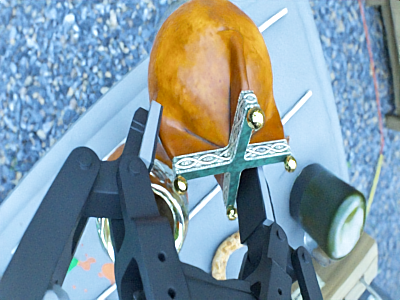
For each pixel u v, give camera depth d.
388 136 1.495
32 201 0.246
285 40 0.290
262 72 0.128
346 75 1.253
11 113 0.815
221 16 0.122
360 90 1.299
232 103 0.117
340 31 1.169
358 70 1.271
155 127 0.107
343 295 0.327
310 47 0.304
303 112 0.322
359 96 1.320
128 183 0.081
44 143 0.888
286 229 0.363
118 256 0.082
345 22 1.164
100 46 0.882
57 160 0.246
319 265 0.369
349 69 1.235
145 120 0.112
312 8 1.092
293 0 0.281
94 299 0.298
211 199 0.311
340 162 0.368
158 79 0.130
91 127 0.250
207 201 0.304
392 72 1.243
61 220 0.060
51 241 0.055
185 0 0.145
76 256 0.277
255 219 0.120
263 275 0.090
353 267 0.325
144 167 0.089
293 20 0.287
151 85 0.137
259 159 0.127
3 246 0.244
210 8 0.125
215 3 0.129
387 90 1.387
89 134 0.251
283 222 0.357
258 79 0.126
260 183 0.128
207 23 0.119
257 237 0.117
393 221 1.817
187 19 0.125
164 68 0.126
